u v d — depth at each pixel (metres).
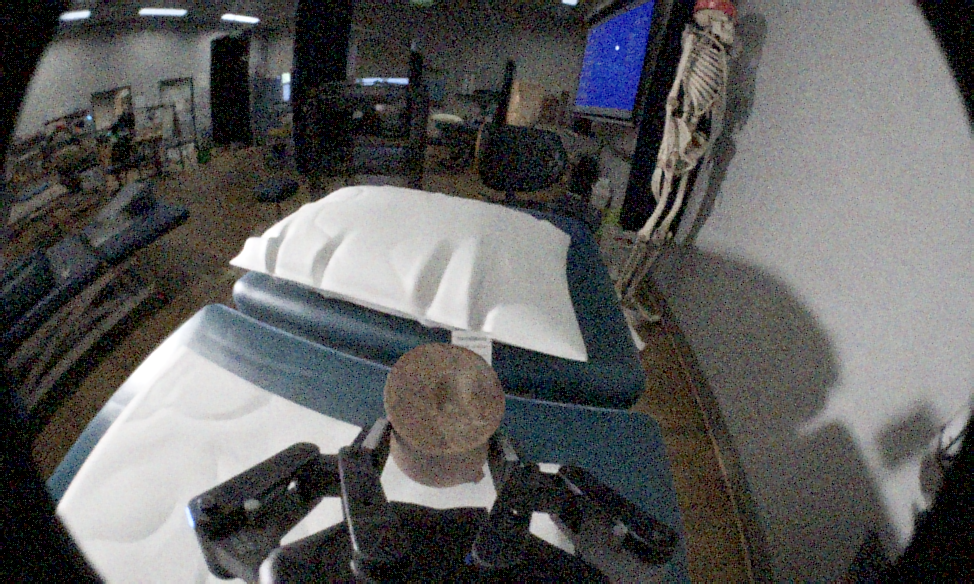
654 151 1.443
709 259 1.299
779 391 0.671
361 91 1.039
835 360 0.470
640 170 1.612
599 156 3.974
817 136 0.585
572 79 5.884
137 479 0.089
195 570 0.064
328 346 0.366
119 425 0.113
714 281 1.229
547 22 5.229
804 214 0.683
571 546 0.162
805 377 0.574
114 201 0.826
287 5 4.043
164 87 4.553
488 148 1.206
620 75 2.607
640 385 0.341
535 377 0.343
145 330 0.812
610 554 0.053
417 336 0.357
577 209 1.322
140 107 2.736
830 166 0.542
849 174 0.461
